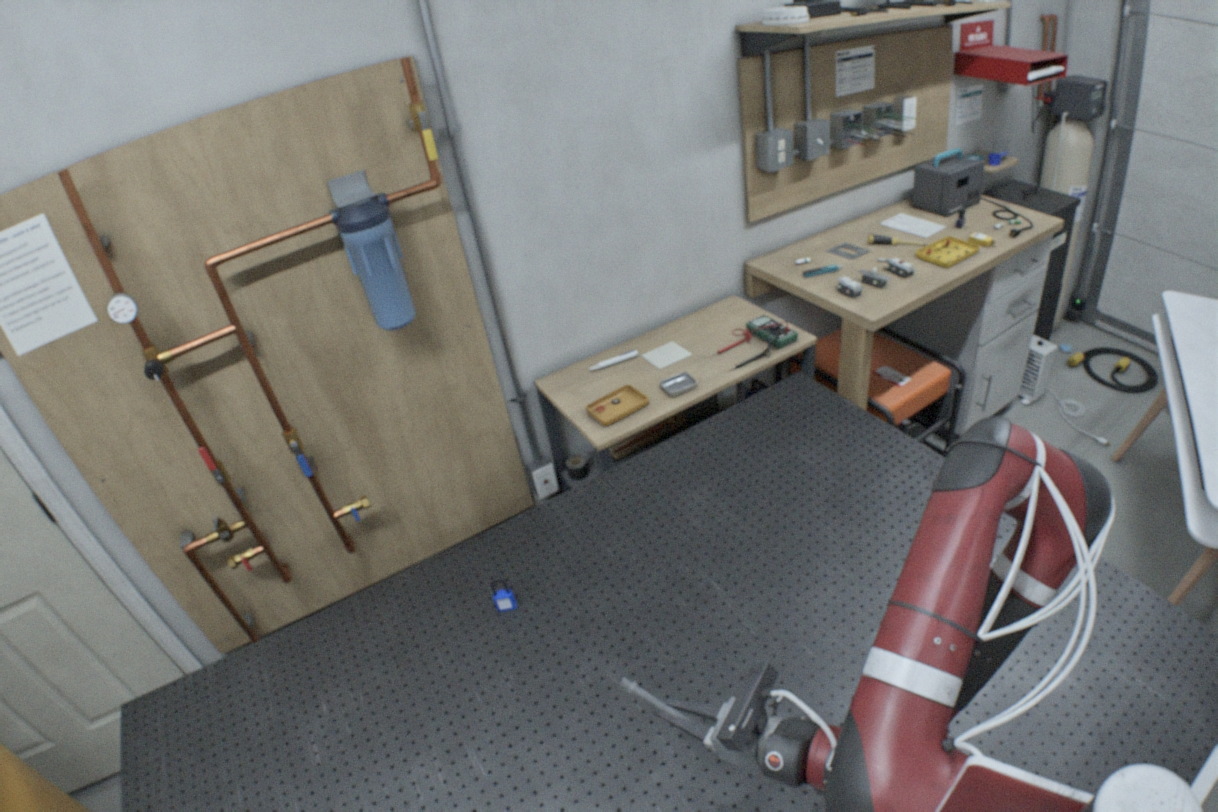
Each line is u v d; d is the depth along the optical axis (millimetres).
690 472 1572
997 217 2207
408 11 1338
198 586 1652
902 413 2105
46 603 1451
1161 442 2316
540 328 1887
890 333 2394
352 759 1063
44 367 1234
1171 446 2286
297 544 1761
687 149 1869
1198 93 2144
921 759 577
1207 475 1253
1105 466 2283
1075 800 375
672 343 1993
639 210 1880
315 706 1162
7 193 1061
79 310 1231
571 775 1001
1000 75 2138
